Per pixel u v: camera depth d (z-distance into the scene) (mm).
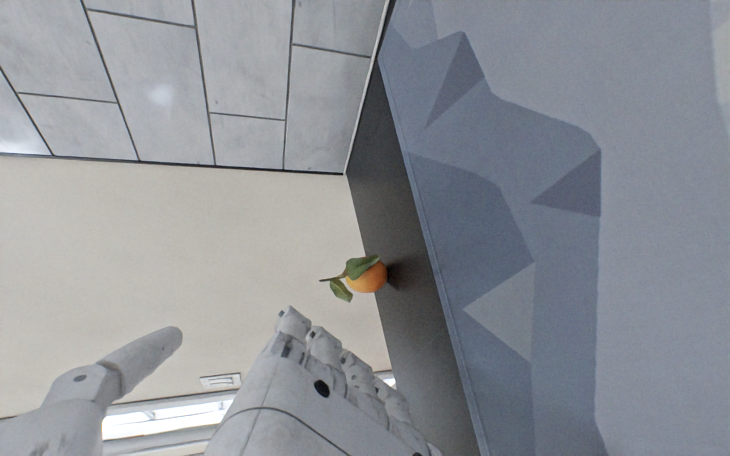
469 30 150
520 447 115
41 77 260
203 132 322
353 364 147
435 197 177
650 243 77
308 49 279
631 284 81
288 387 83
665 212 75
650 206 77
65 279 476
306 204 440
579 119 96
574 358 96
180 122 310
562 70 102
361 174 328
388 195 253
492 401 130
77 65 258
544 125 108
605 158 88
